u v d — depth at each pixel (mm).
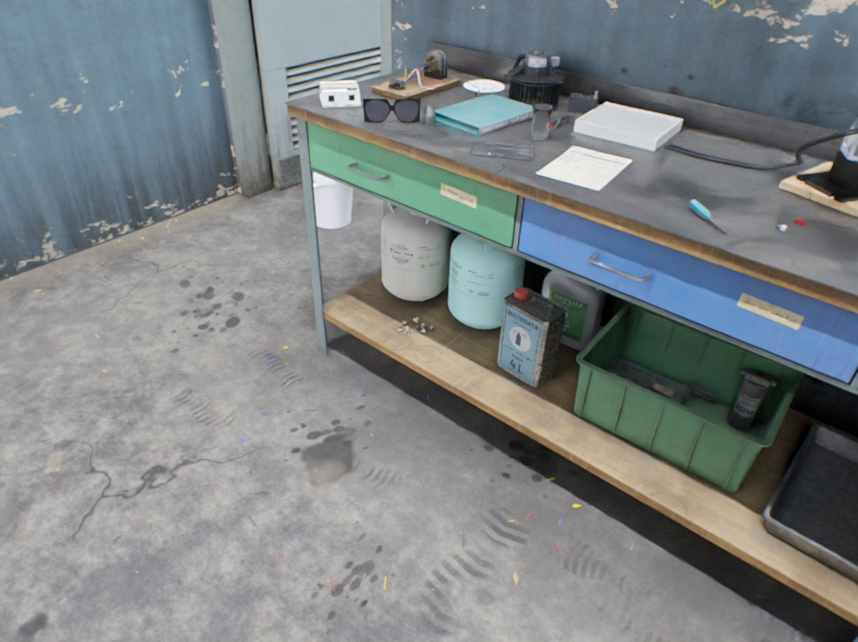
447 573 1597
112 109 2698
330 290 2636
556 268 1448
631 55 1732
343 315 2167
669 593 1569
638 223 1241
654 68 1708
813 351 1147
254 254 2859
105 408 2041
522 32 1911
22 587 1538
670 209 1278
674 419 1589
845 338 1101
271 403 2080
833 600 1361
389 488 1810
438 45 2110
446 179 1542
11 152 2468
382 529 1698
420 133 1600
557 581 1587
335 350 2313
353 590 1554
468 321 2055
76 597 1520
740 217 1257
